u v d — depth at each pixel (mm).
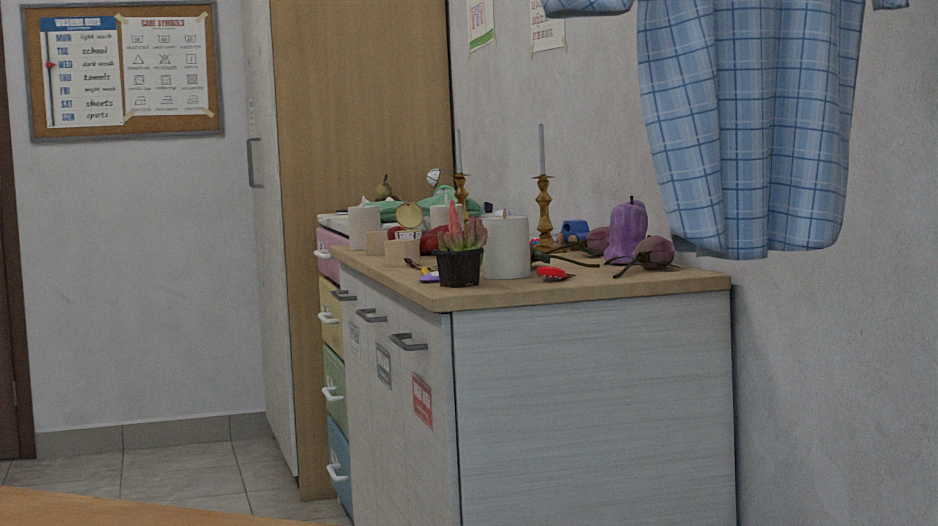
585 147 2917
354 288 2996
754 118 1404
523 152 3401
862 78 1775
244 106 4975
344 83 4039
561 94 3058
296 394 4079
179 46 4891
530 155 3340
